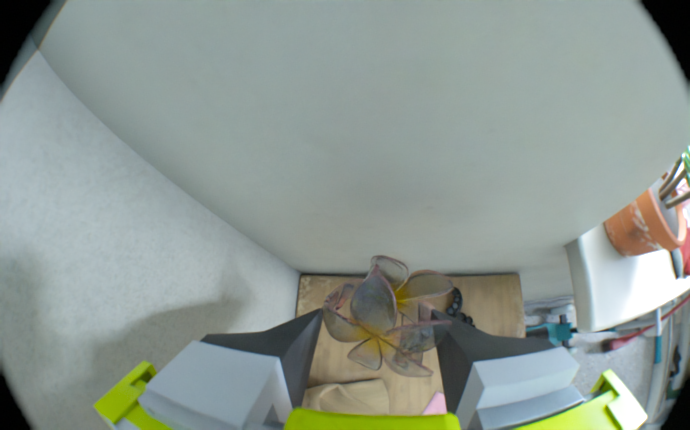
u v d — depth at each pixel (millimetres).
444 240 202
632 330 690
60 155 54
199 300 154
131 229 100
